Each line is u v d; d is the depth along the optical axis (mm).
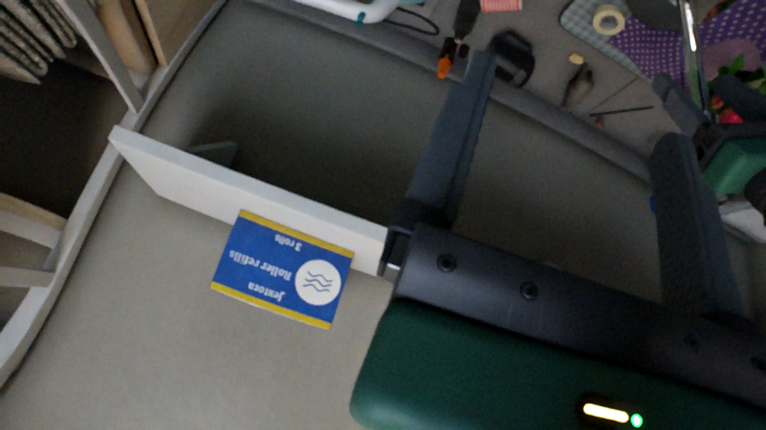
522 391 72
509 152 795
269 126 662
